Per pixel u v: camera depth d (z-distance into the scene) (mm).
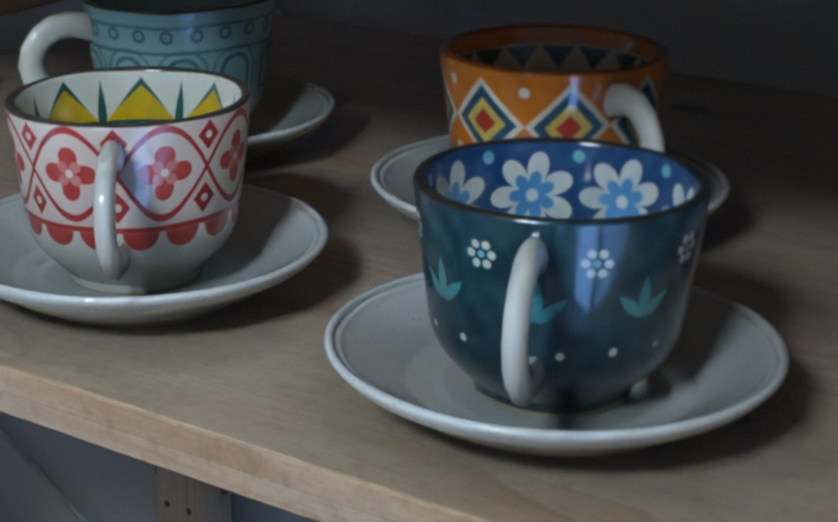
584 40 698
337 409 542
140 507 1342
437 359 556
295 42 1017
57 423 575
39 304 583
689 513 471
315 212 649
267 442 522
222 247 662
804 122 830
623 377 500
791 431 515
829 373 554
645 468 497
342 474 501
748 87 895
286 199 667
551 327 488
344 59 974
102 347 595
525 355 460
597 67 697
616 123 638
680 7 933
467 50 692
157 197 591
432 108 870
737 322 544
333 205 730
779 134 812
